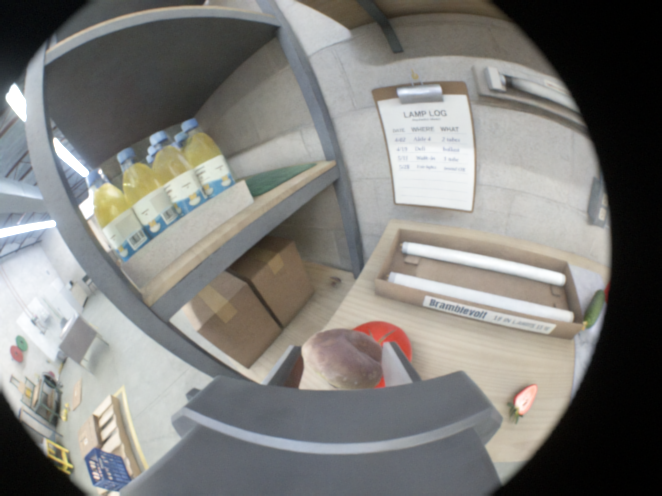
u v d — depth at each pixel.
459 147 0.248
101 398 0.934
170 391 1.066
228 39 0.235
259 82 0.460
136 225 0.230
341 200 0.537
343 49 0.261
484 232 0.301
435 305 0.234
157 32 0.104
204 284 0.266
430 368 0.176
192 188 0.279
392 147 0.363
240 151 0.762
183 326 1.724
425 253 0.323
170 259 0.269
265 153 0.681
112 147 0.451
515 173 0.177
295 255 0.627
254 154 0.722
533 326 0.089
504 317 0.138
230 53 0.309
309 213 0.752
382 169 0.443
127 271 0.217
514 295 0.158
